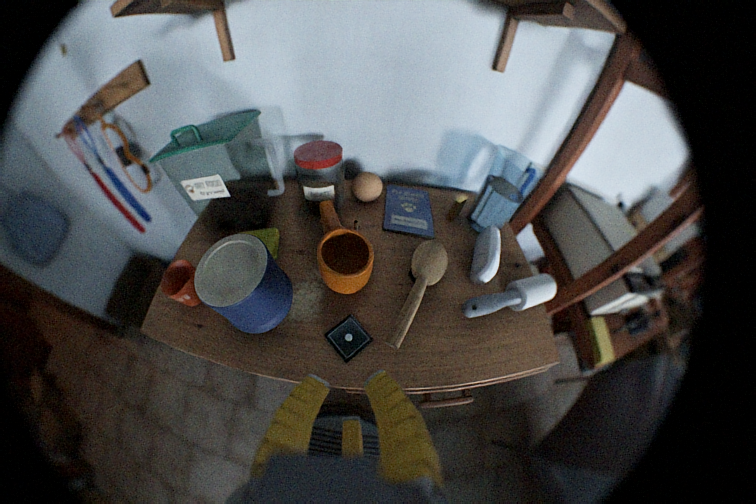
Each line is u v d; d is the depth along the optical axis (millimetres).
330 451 486
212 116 337
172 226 701
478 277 268
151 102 274
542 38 129
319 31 211
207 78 262
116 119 277
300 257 333
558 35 108
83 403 476
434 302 282
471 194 445
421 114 325
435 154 395
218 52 223
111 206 586
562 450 243
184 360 841
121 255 897
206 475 485
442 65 236
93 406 499
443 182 455
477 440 599
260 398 773
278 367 229
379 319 270
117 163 400
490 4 122
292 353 242
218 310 171
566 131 246
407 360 234
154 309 264
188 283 240
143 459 431
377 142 392
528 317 252
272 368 228
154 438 532
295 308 280
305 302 285
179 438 574
